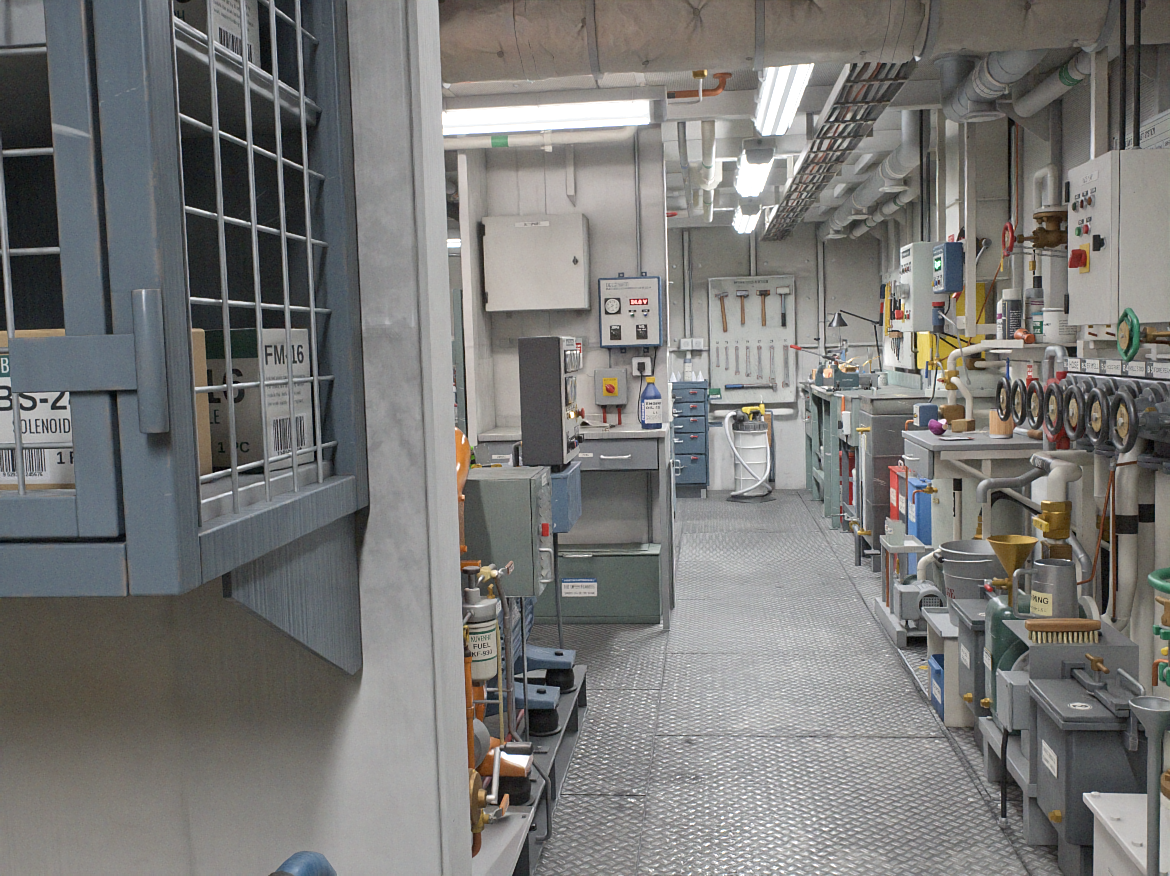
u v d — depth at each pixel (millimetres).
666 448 5076
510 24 3027
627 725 3770
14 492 605
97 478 579
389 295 895
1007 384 3366
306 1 851
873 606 5333
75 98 564
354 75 883
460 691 976
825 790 3176
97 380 571
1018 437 4070
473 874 2390
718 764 3397
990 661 3111
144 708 946
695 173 5882
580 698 3946
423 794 926
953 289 4497
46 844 966
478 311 5098
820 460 9382
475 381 4999
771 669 4361
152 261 566
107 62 561
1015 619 3052
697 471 9185
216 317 901
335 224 862
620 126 5270
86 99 563
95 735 953
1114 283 2539
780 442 9618
